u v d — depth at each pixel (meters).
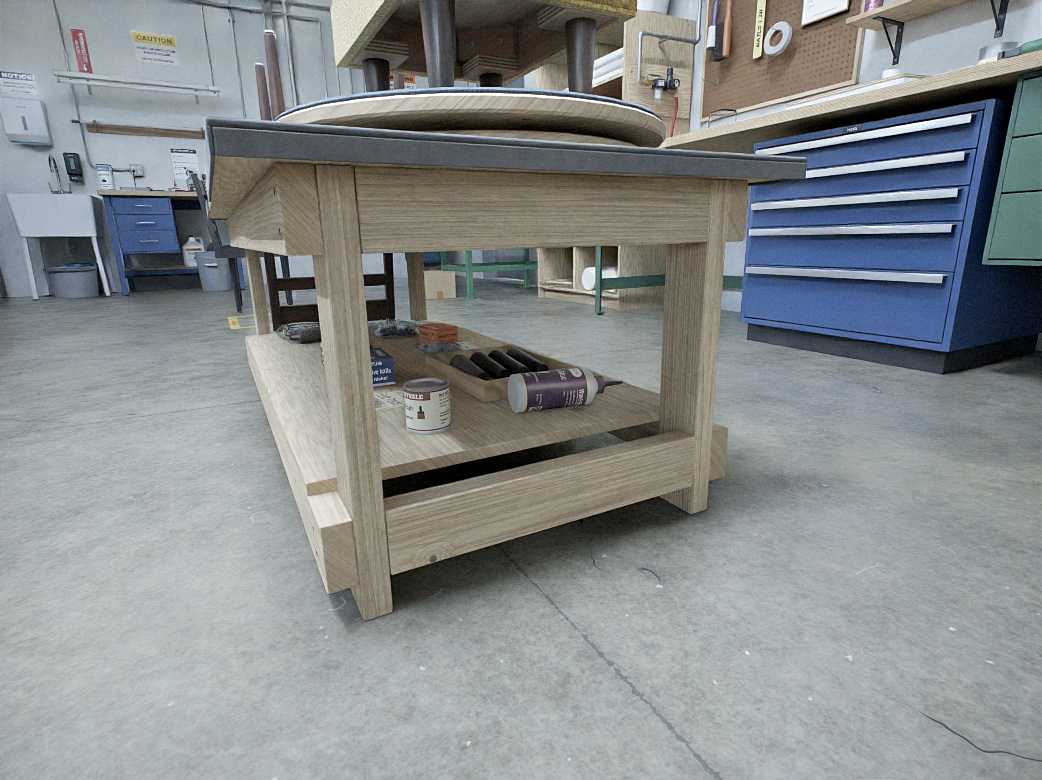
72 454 1.280
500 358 1.231
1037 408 1.462
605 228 0.741
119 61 5.185
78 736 0.549
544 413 0.978
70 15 4.971
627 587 0.756
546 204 0.693
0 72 4.843
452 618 0.701
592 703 0.571
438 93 0.619
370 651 0.649
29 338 2.879
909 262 1.821
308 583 0.780
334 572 0.665
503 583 0.770
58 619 0.719
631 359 2.125
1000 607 0.705
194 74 5.462
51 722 0.566
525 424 0.923
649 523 0.921
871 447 1.223
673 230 0.796
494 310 3.622
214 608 0.732
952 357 1.819
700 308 0.863
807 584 0.756
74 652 0.661
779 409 1.494
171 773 0.508
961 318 1.753
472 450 0.822
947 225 1.690
